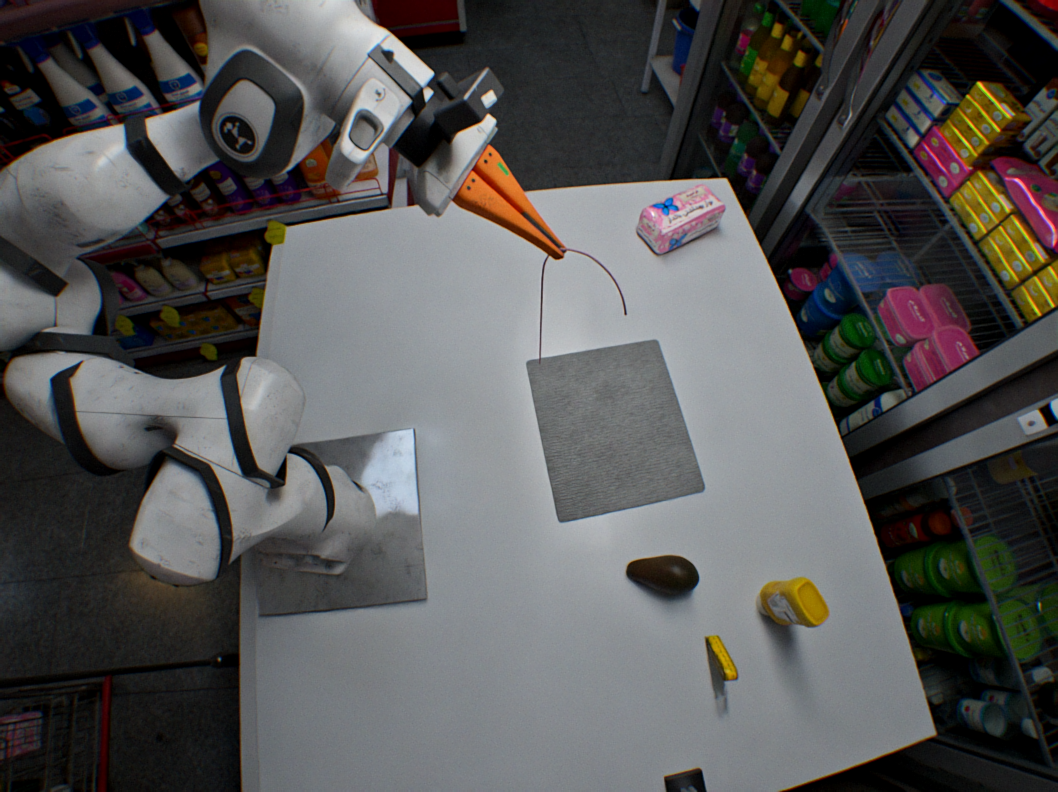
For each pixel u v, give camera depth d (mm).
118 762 1191
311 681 670
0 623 1331
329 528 638
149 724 1245
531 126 2381
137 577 1430
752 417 868
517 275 989
